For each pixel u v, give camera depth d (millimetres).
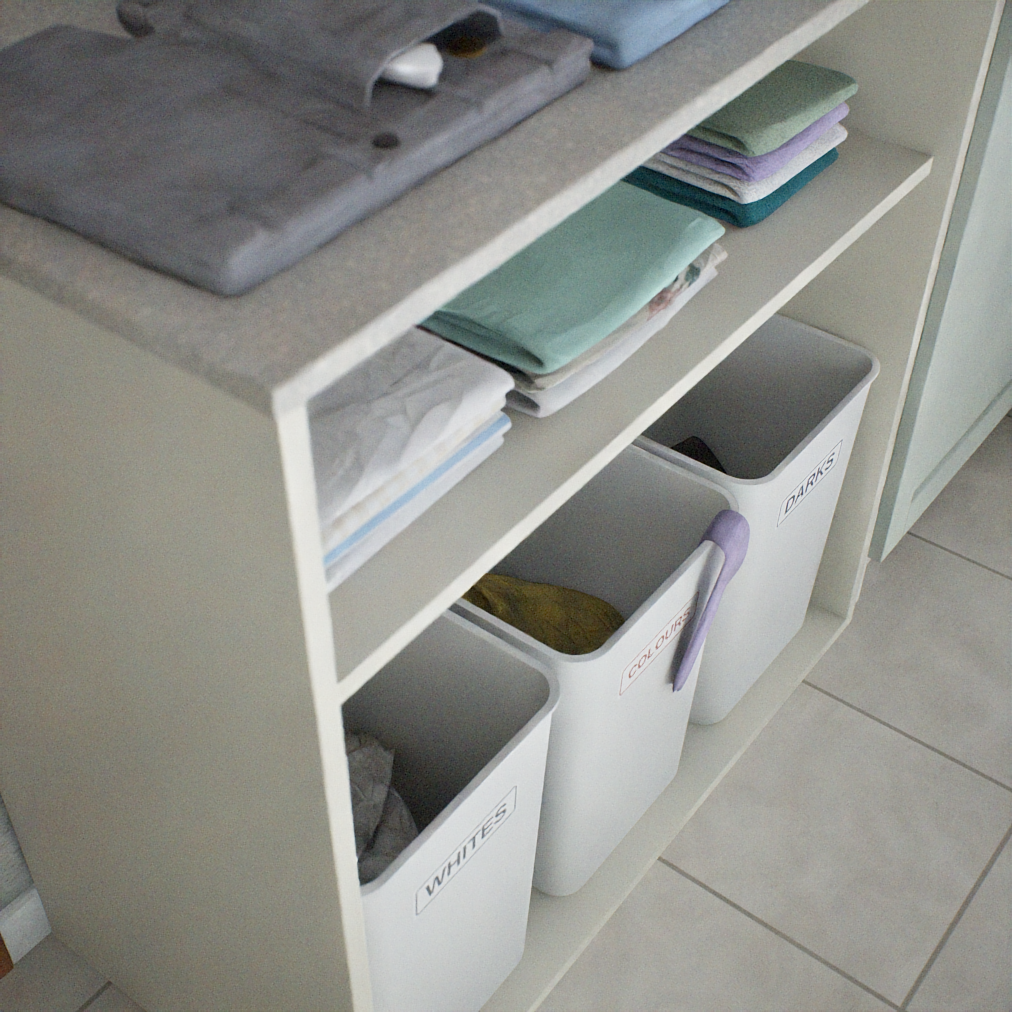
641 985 1391
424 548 943
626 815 1457
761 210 1230
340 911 942
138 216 710
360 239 737
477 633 1189
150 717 965
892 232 1396
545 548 1519
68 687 1031
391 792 1254
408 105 797
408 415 935
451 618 1201
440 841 1075
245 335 675
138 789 1056
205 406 699
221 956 1145
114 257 723
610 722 1278
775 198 1241
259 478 704
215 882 1062
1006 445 1989
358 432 921
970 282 1515
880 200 1268
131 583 866
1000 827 1526
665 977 1397
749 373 1585
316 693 796
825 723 1627
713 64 883
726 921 1442
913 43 1281
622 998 1381
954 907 1455
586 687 1199
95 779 1103
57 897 1351
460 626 1196
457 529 957
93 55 840
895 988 1390
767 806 1544
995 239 1521
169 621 862
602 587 1494
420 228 745
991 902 1460
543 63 824
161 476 767
